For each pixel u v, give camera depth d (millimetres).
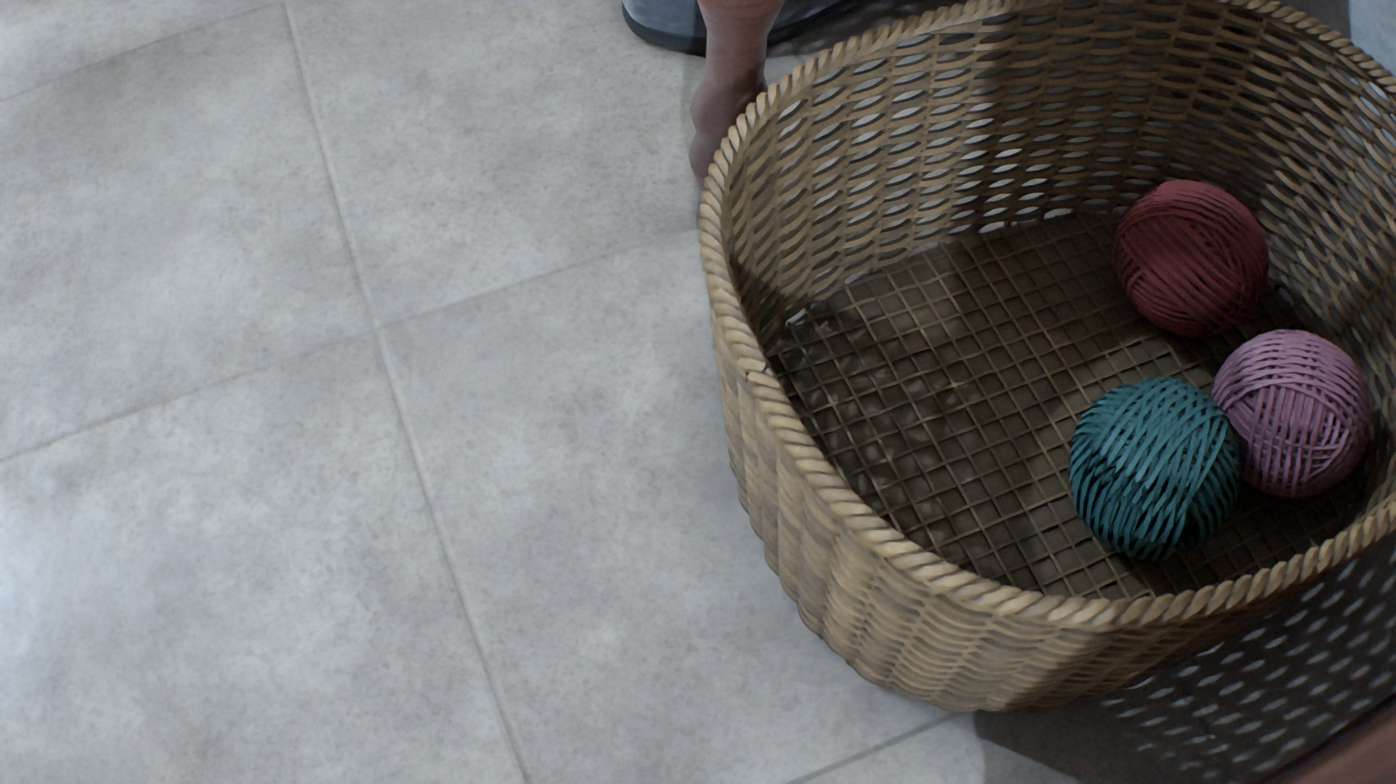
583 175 711
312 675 548
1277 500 606
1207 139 653
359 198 699
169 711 533
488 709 544
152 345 642
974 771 533
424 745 533
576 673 554
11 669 537
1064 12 577
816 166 581
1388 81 550
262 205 696
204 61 763
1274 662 561
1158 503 527
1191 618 402
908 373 642
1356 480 613
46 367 632
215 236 683
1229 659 562
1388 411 597
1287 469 553
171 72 757
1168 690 554
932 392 634
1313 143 610
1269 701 550
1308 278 692
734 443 545
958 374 643
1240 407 566
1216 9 585
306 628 560
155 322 650
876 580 442
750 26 549
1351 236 612
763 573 584
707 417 628
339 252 678
